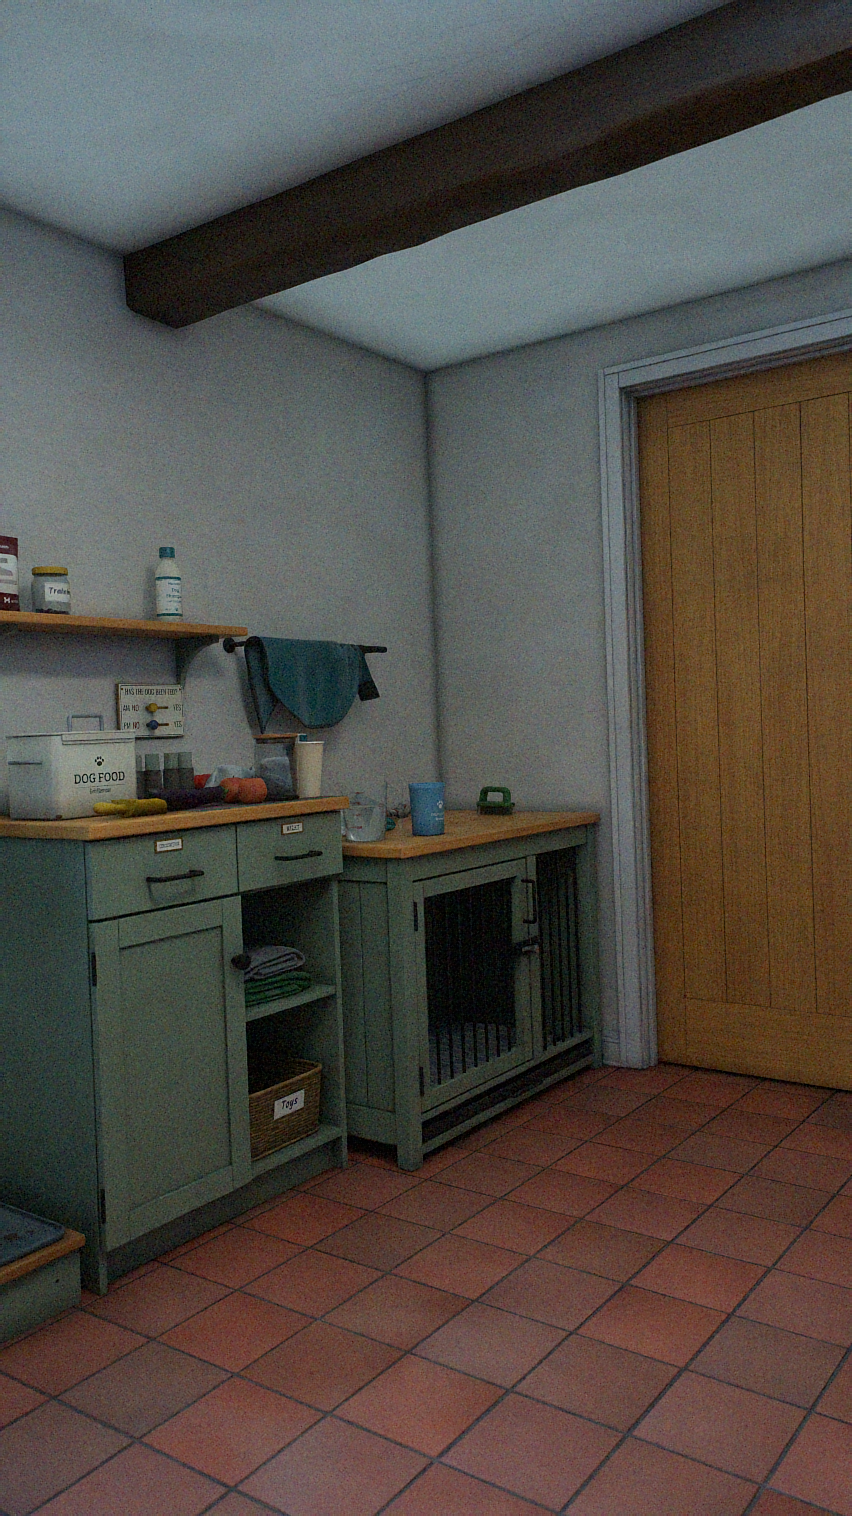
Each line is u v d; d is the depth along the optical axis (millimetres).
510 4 1880
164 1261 2295
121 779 2366
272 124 2215
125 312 2790
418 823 2916
